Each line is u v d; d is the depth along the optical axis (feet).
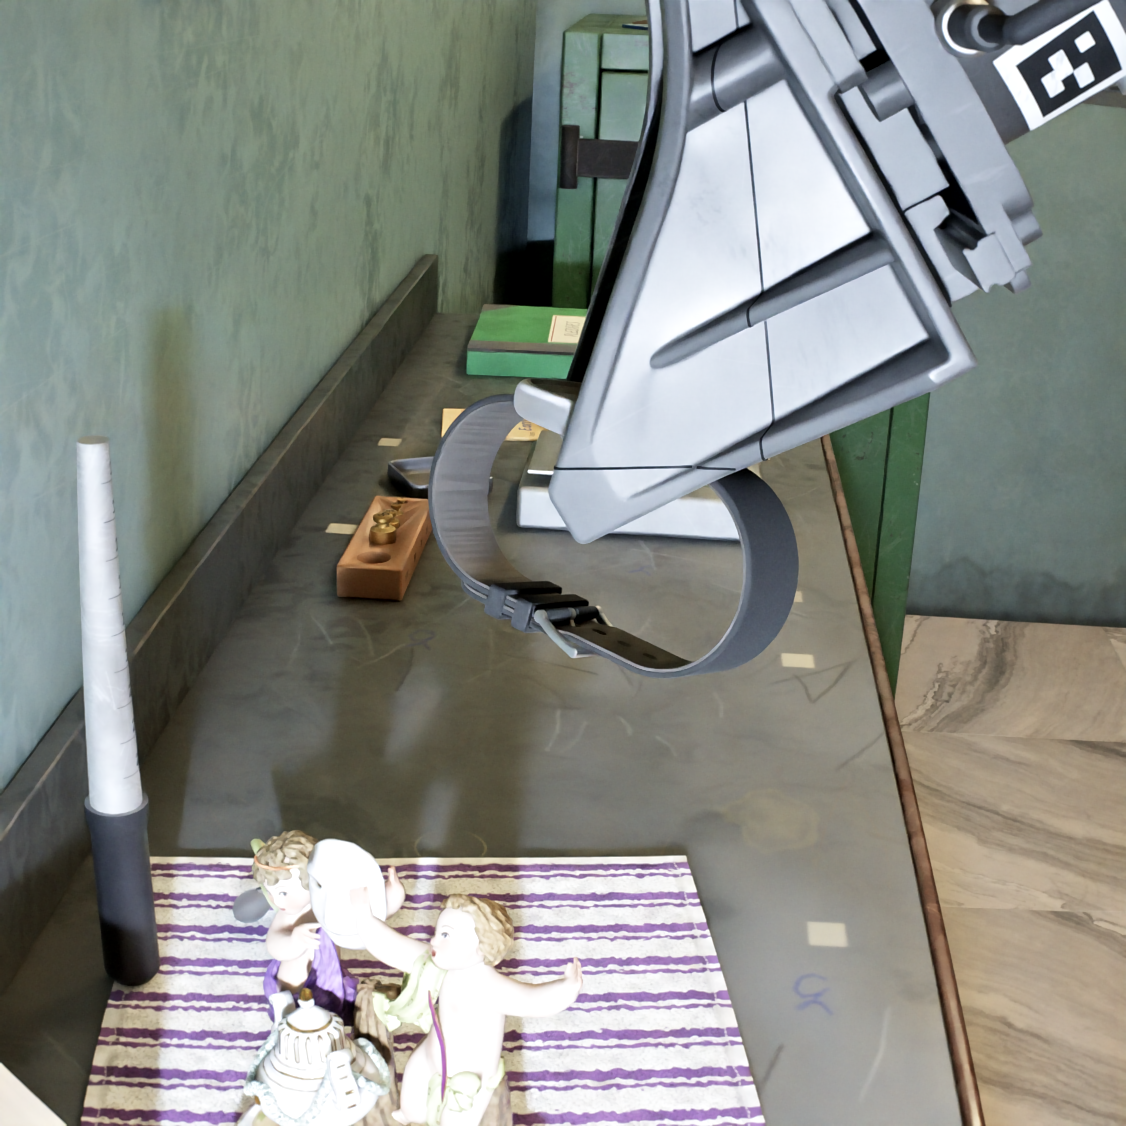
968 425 11.285
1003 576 11.639
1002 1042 7.177
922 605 11.756
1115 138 10.528
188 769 3.092
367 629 3.734
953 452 11.358
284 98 4.063
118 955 2.387
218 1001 2.402
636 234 0.953
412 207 6.213
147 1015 2.355
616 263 1.166
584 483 1.026
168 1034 2.316
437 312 7.093
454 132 7.187
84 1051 2.283
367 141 5.212
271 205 4.038
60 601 2.761
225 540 3.617
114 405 2.978
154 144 3.067
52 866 2.602
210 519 3.706
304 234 4.434
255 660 3.555
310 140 4.402
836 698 3.501
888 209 0.904
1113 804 9.267
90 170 2.730
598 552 4.238
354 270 5.180
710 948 2.599
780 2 0.869
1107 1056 7.064
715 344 0.991
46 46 2.457
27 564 2.595
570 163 8.659
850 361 0.989
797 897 2.774
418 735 3.270
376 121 5.335
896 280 0.971
